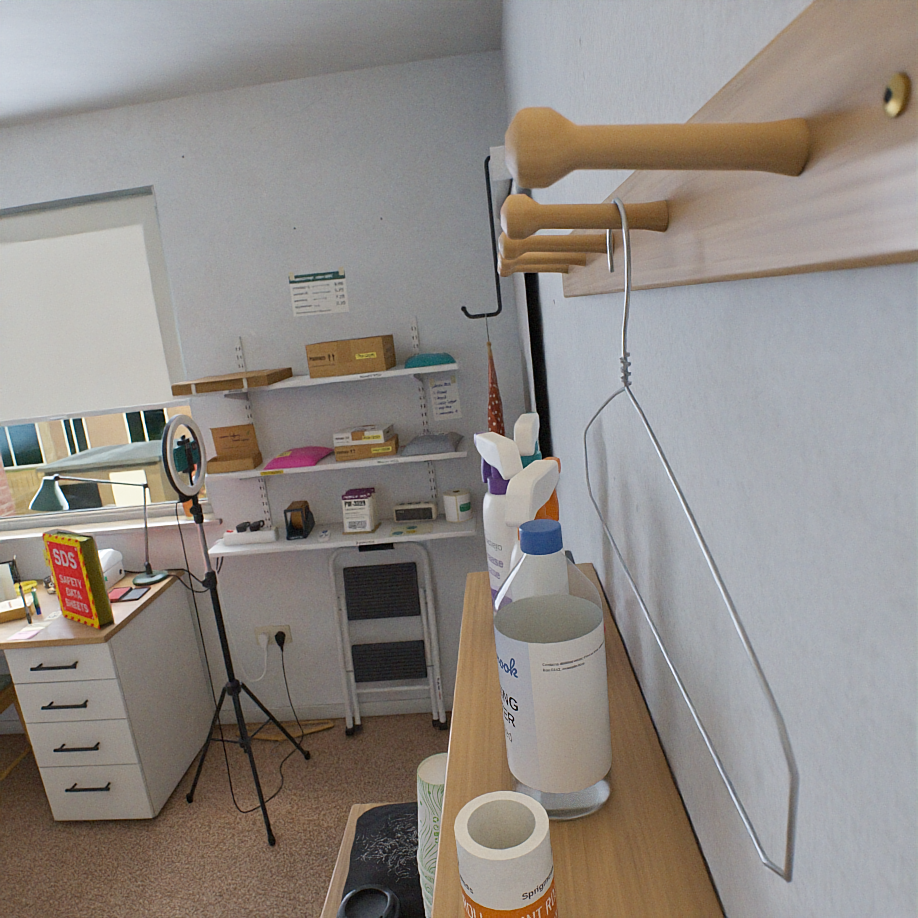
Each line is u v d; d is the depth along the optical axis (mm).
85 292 2575
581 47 640
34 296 2590
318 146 2389
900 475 184
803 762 270
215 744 2774
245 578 2769
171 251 2498
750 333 287
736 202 238
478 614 857
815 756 257
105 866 2156
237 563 2757
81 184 2462
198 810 2386
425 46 2188
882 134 146
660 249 353
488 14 1993
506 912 350
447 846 486
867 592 208
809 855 270
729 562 346
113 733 2254
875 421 194
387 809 1070
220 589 2611
